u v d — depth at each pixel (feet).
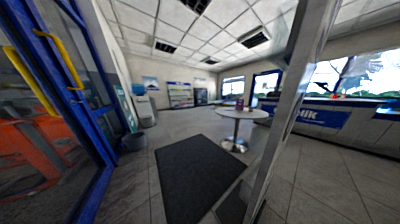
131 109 5.477
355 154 3.404
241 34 6.334
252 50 8.666
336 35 6.486
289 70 0.441
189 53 9.281
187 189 2.177
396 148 2.934
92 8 3.539
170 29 5.809
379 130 3.093
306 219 1.658
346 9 4.477
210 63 12.119
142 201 1.948
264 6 4.302
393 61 5.531
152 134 5.166
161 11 4.537
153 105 8.512
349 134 3.589
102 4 4.169
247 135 4.986
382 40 5.617
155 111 8.772
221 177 2.484
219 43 7.457
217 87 18.845
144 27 5.623
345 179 2.421
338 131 3.787
